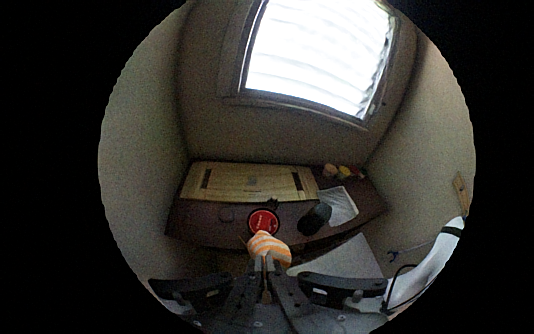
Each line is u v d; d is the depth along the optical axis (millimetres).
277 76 386
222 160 522
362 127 552
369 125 546
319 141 584
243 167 505
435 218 204
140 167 149
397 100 449
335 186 586
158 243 158
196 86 288
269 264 72
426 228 242
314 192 509
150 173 197
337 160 714
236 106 391
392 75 330
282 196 447
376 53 300
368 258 274
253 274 51
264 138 517
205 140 452
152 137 197
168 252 190
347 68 350
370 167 757
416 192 377
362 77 378
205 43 187
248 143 517
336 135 576
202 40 173
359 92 433
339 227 406
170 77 195
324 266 254
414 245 274
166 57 121
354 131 576
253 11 145
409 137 440
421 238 248
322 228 393
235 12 126
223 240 276
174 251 230
